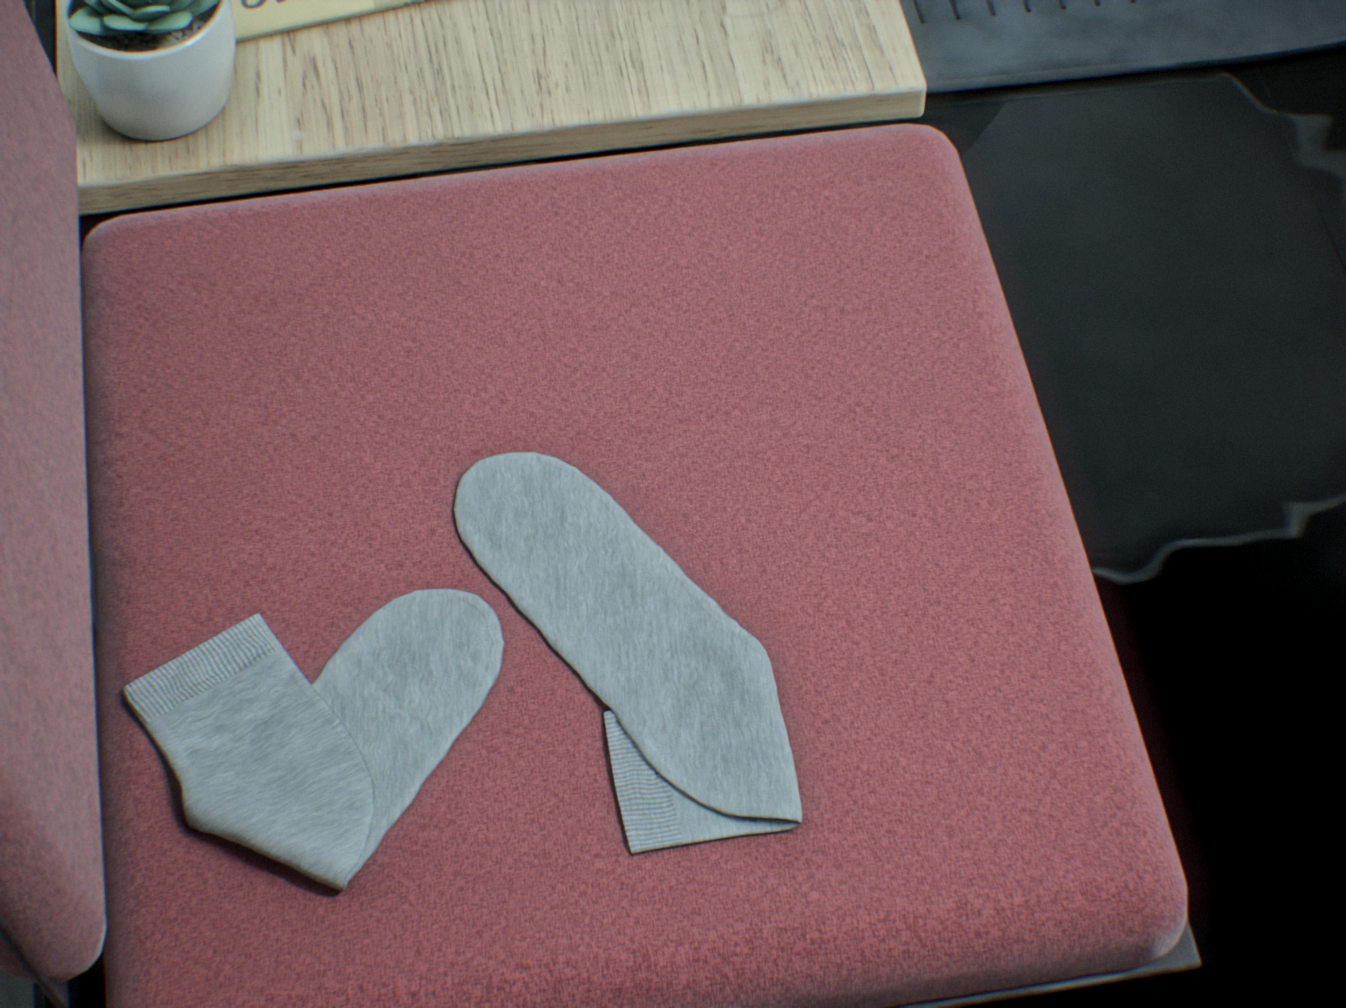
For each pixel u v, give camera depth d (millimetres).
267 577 1101
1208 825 1548
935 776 1045
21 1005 1339
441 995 989
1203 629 1632
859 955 1004
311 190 1851
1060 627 1088
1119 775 1047
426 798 1038
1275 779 1567
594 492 1125
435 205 1228
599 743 1054
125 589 1099
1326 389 1748
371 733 1053
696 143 1880
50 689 914
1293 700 1600
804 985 1005
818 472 1136
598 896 1012
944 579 1102
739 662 1065
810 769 1047
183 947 997
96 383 1170
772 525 1119
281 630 1085
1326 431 1727
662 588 1094
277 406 1156
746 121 1329
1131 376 1754
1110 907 1014
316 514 1121
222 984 988
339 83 1327
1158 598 1646
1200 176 1866
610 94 1323
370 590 1097
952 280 1202
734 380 1166
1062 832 1030
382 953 997
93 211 1302
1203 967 1491
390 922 1005
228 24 1274
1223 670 1613
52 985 914
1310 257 1820
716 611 1087
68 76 1331
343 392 1161
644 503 1125
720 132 1332
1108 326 1780
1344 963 1492
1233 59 1929
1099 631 1093
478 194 1233
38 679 900
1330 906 1515
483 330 1183
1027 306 1790
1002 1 1964
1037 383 1749
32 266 1018
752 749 1043
